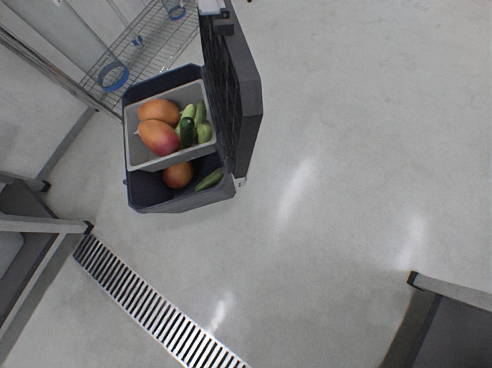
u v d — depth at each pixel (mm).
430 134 755
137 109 708
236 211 794
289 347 643
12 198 796
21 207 774
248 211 787
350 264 682
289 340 649
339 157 788
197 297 730
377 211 714
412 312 613
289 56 957
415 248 662
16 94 742
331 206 744
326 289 673
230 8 300
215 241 775
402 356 585
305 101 877
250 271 727
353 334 624
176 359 682
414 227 680
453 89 788
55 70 531
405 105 803
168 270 772
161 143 590
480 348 439
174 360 682
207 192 564
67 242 874
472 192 676
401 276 647
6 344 789
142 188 668
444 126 755
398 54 872
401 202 708
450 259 634
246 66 261
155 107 629
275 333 661
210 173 850
